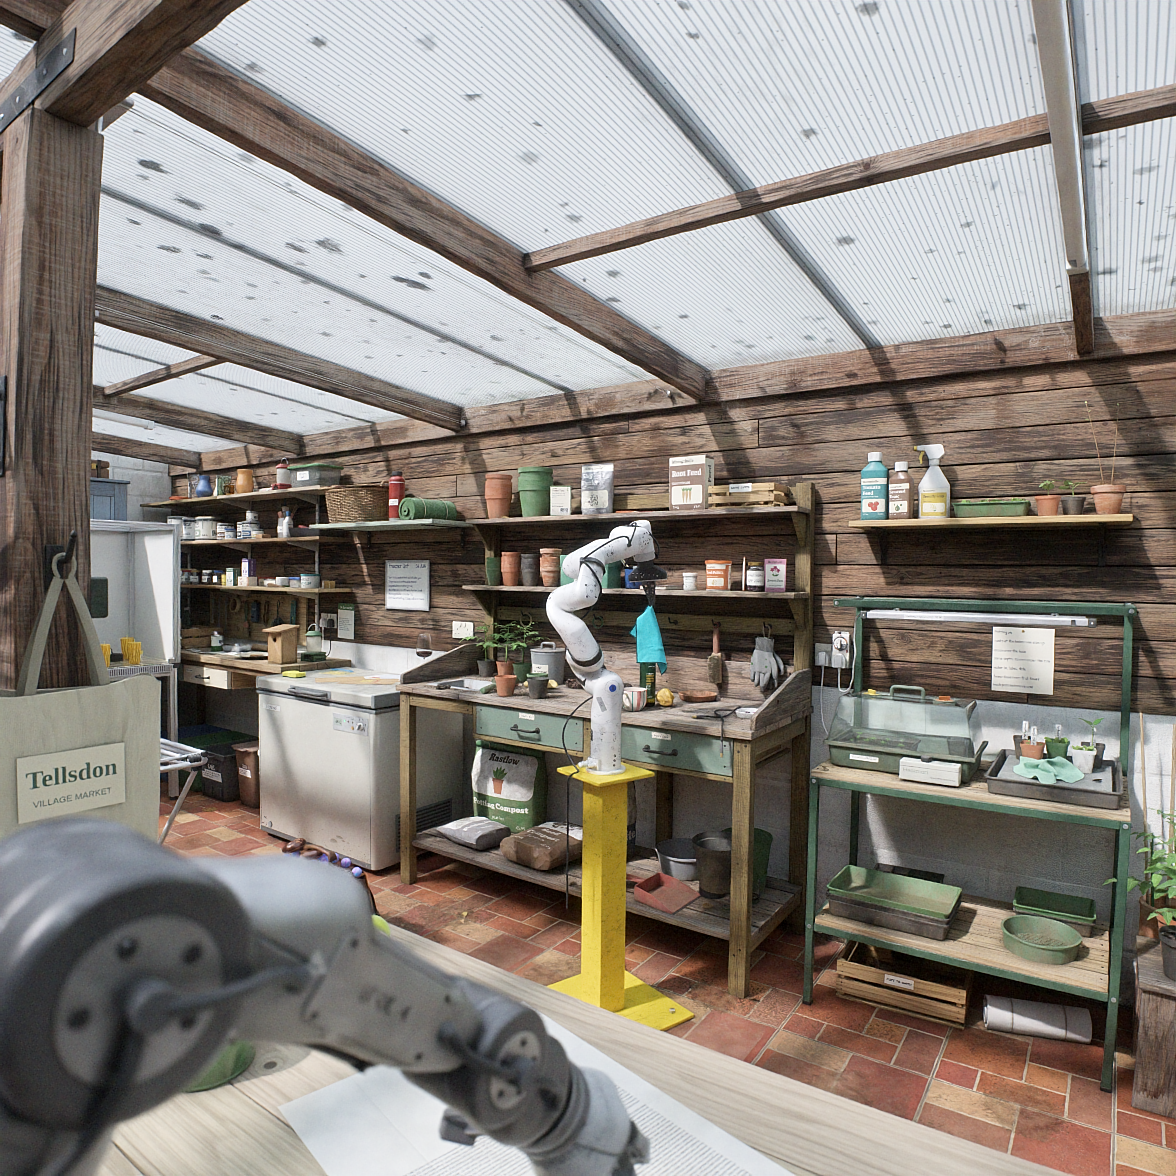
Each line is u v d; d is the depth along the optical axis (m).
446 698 3.256
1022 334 2.517
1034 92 1.403
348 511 4.110
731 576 3.170
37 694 1.165
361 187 1.732
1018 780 2.121
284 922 0.296
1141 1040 1.886
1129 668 2.338
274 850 3.782
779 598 3.053
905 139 1.587
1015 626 2.569
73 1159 0.222
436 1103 0.896
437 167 1.793
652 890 2.890
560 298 2.365
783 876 3.050
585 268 2.307
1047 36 1.087
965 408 2.653
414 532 4.247
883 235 2.002
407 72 1.460
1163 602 2.322
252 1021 0.284
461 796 3.911
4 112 1.266
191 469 5.574
